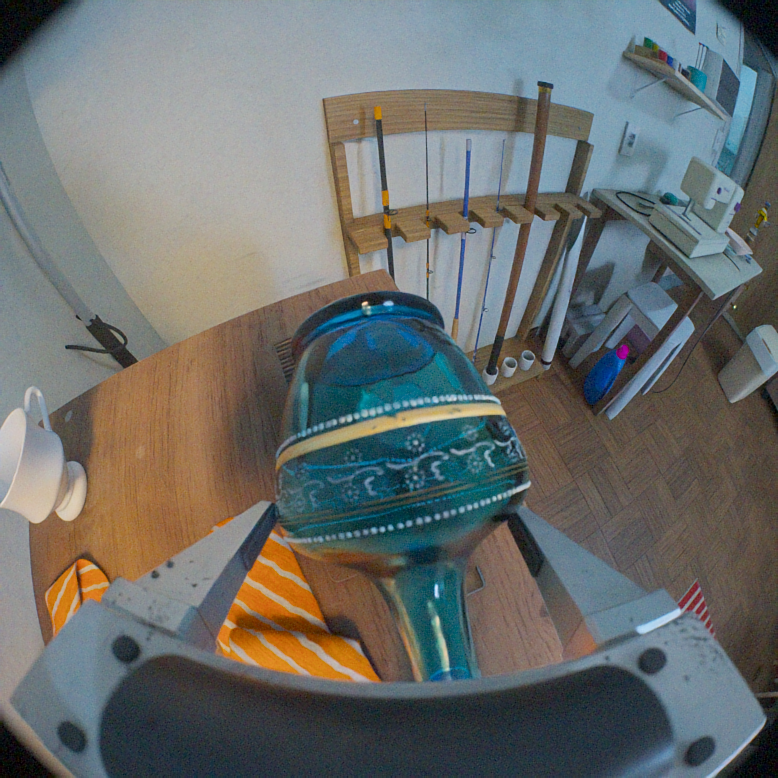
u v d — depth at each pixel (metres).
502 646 0.128
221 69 0.257
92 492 0.173
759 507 0.791
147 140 0.294
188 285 0.568
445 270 0.840
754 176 0.679
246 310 0.695
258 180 0.461
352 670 0.118
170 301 0.574
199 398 0.215
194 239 0.495
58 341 0.273
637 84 0.385
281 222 0.555
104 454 0.190
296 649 0.119
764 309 1.068
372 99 0.389
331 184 0.528
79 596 0.119
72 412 0.213
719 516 0.838
